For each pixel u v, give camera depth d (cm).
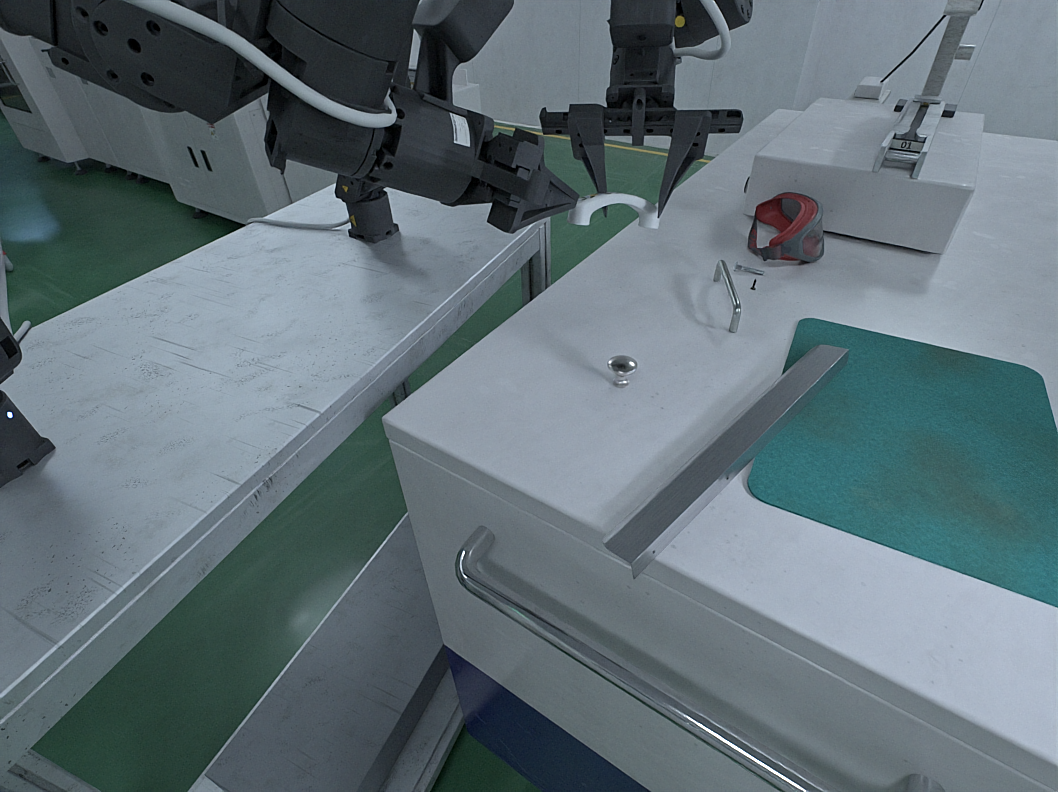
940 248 80.4
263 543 162.5
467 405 57.6
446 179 33.4
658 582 44.8
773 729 47.0
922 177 77.9
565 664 64.1
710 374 61.1
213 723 125.2
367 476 182.3
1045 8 342.9
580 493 48.3
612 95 46.1
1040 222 91.3
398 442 57.1
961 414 55.0
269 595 149.5
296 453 50.2
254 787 94.6
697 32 46.3
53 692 35.3
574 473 50.1
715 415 55.8
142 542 40.6
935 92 103.2
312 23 25.0
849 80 415.9
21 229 347.0
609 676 45.3
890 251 83.8
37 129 415.4
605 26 434.0
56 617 36.1
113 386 55.0
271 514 170.7
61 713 36.2
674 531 44.0
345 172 31.1
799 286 76.0
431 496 59.7
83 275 297.0
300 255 77.4
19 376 56.5
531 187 30.3
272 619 144.2
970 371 60.3
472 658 82.0
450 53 31.2
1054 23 344.2
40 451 47.2
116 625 38.2
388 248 78.7
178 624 143.5
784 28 371.8
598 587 50.4
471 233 82.3
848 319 69.3
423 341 65.0
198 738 122.8
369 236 79.7
